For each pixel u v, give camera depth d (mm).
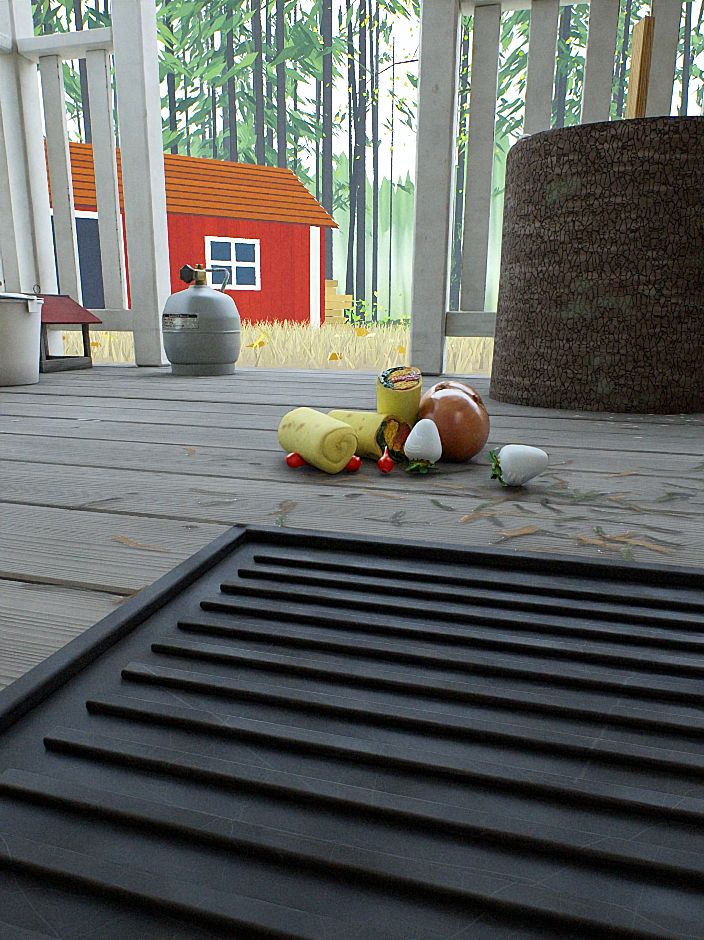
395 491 556
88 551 402
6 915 152
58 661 251
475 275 1612
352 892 160
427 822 179
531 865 168
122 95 1706
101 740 210
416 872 161
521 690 248
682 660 263
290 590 328
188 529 445
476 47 1492
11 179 1851
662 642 281
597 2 1409
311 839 171
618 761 206
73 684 249
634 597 324
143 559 390
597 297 1008
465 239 1598
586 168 976
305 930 145
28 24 1792
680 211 948
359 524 462
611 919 149
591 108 1460
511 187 1086
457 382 728
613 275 992
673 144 927
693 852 168
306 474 599
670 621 300
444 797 192
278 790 190
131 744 208
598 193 976
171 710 227
